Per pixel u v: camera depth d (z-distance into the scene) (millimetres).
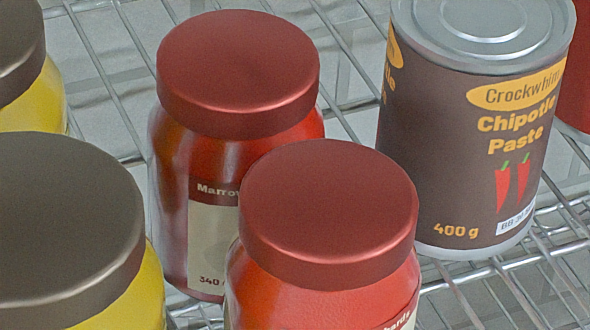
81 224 493
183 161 607
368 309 551
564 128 747
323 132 628
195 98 588
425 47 615
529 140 647
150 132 621
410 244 552
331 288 539
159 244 650
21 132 523
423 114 637
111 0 810
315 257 531
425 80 626
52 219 494
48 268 479
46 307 473
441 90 624
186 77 595
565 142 1288
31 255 483
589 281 1439
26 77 559
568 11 637
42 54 570
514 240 689
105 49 1028
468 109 626
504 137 637
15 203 499
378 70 1144
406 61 630
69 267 480
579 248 701
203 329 1215
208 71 598
